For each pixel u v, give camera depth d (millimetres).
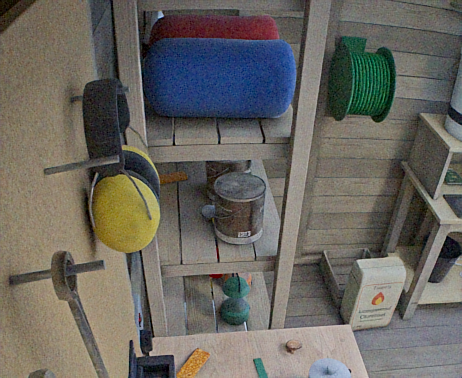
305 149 1112
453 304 2898
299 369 1360
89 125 430
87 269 275
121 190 487
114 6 797
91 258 534
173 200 1578
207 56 1020
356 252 2970
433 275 2724
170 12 1823
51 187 373
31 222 319
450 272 2861
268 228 1507
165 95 1049
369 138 2447
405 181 2562
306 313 2759
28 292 308
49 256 362
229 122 1162
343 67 1887
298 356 1390
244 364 1359
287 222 1277
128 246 535
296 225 1289
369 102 1920
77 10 452
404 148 2518
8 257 272
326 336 1446
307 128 1069
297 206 1241
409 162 2486
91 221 503
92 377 499
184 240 1443
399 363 2567
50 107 367
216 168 1480
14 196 284
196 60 1018
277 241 1468
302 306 2793
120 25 829
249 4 872
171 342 1392
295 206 1240
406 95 2270
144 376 868
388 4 1895
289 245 1341
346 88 1885
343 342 1435
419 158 2371
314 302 2821
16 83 280
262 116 1155
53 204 378
